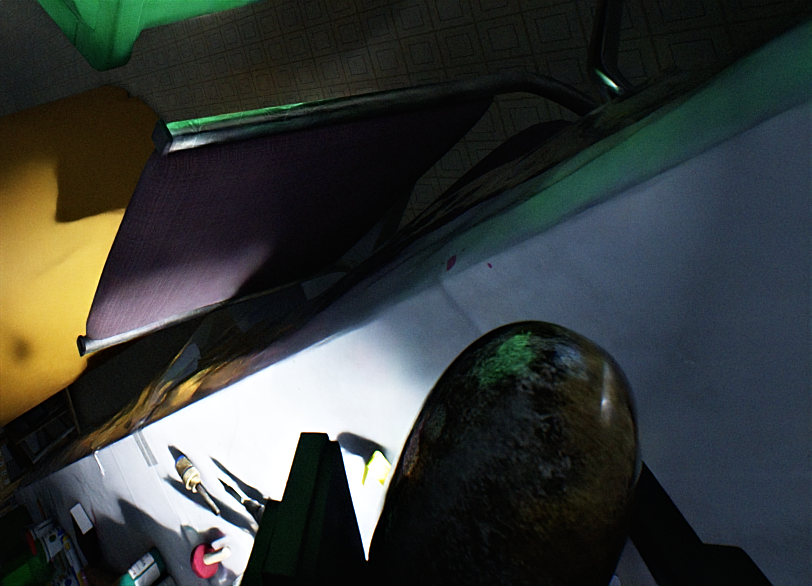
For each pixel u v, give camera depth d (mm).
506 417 74
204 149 369
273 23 1310
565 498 67
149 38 1788
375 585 87
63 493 1325
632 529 71
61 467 1290
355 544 98
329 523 86
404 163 516
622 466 68
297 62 1277
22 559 1747
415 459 84
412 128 468
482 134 958
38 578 1798
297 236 555
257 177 413
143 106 1889
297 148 408
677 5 708
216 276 545
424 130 480
